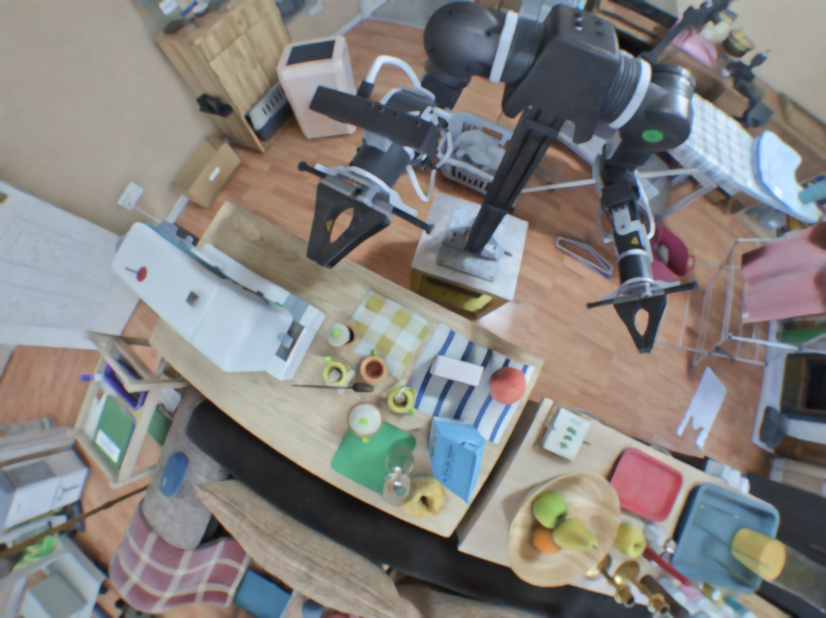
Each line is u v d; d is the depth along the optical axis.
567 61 0.245
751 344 1.306
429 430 0.608
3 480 0.778
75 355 1.385
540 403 0.582
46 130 0.680
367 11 1.951
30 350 1.395
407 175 1.576
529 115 0.371
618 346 1.348
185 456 0.642
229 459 0.602
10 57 0.483
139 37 0.801
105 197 1.050
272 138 1.654
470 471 0.364
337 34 1.896
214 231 0.722
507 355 0.638
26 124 0.611
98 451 0.620
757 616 0.701
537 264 1.453
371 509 0.604
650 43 0.966
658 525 0.486
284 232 0.713
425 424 0.611
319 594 0.449
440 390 0.626
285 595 0.732
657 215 1.332
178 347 0.654
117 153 1.005
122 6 0.677
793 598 0.619
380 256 1.475
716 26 0.844
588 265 1.439
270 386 0.632
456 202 1.013
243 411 0.619
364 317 0.661
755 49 0.858
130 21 0.734
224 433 0.621
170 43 0.844
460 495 0.365
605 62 0.225
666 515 0.474
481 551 0.503
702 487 0.469
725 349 1.310
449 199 1.016
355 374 0.618
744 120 0.668
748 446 1.159
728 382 1.262
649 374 1.306
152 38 0.850
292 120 1.706
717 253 1.457
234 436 0.625
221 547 0.726
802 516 0.748
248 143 1.599
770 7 0.694
